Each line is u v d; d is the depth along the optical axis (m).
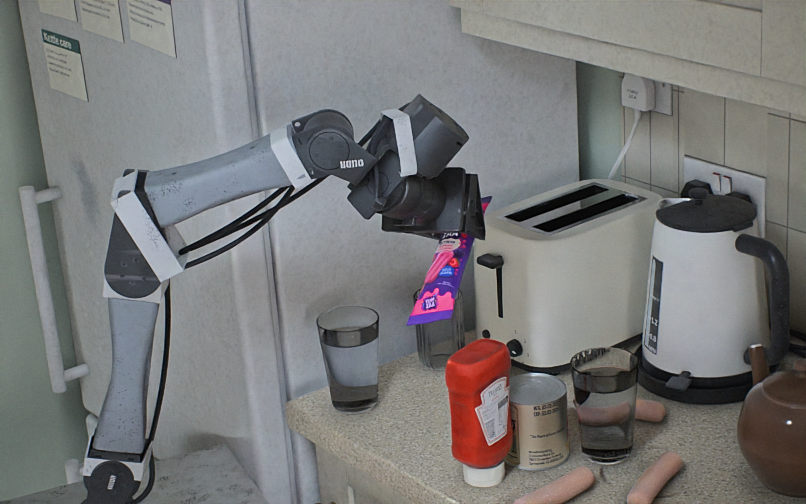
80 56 2.323
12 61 2.504
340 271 2.242
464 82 2.286
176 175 1.804
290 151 1.780
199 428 2.363
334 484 2.216
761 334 2.097
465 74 2.284
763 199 2.234
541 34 2.066
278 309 2.211
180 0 2.051
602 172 2.493
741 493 1.887
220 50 2.036
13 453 2.685
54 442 2.726
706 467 1.946
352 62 2.162
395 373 2.234
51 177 2.531
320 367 2.266
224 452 2.194
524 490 1.925
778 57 1.743
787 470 1.834
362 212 1.817
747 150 2.235
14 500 2.116
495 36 2.139
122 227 1.792
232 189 1.792
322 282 2.229
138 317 1.838
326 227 2.208
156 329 2.384
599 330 2.206
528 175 2.407
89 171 2.413
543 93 2.382
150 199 1.790
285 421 2.269
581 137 2.508
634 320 2.245
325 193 2.192
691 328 2.072
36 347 2.658
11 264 2.592
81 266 2.537
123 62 2.225
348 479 2.181
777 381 1.862
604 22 1.939
